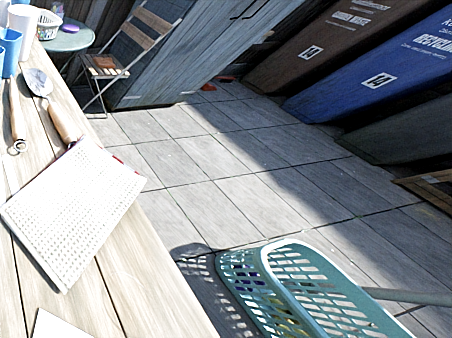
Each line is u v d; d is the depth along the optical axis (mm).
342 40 1477
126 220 255
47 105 400
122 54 1435
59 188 267
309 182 1313
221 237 1050
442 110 1184
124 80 1447
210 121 1672
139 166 1326
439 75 1188
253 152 1462
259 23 1106
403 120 1299
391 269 991
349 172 1387
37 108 393
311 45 1616
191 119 1675
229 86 2056
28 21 411
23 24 416
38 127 358
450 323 862
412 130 1277
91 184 274
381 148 1388
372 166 1433
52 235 227
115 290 207
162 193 1204
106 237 228
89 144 306
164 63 1251
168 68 1298
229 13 1015
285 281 880
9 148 323
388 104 1568
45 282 208
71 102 411
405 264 1009
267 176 1328
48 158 314
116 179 281
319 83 1606
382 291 732
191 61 1279
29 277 210
